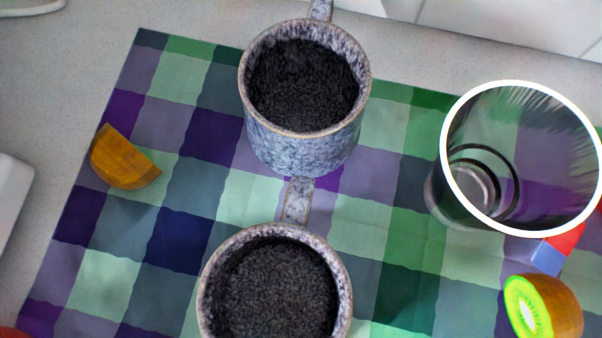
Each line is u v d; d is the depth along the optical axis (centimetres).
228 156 35.6
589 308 31.8
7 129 36.6
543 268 31.9
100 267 33.0
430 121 36.4
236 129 36.3
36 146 36.1
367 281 32.6
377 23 39.4
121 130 36.3
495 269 32.8
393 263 33.0
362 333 31.5
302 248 32.0
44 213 34.4
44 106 37.2
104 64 38.3
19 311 31.7
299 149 28.6
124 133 36.3
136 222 34.0
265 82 34.2
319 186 34.8
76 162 35.6
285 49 31.6
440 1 35.7
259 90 34.1
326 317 31.0
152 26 39.5
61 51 38.8
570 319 26.6
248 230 24.7
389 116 36.6
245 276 32.0
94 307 32.1
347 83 33.4
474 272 32.7
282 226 24.8
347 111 35.6
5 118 36.9
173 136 36.2
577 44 36.4
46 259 33.2
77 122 36.7
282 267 32.2
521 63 38.1
